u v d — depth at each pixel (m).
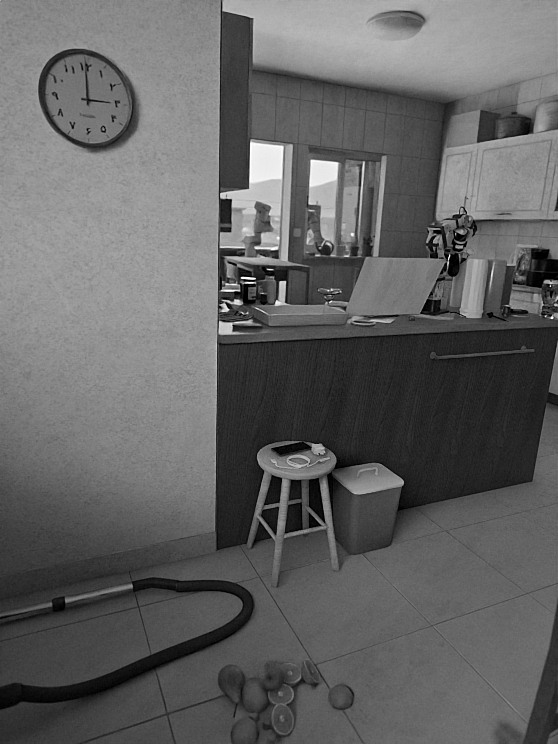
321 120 5.296
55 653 1.605
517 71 4.613
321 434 2.221
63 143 1.566
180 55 1.636
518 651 1.692
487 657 1.662
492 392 2.582
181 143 1.702
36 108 1.516
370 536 2.158
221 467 2.063
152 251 1.749
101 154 1.614
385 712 1.456
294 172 5.316
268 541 2.227
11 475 1.744
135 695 1.474
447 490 2.626
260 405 2.065
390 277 2.267
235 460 2.081
